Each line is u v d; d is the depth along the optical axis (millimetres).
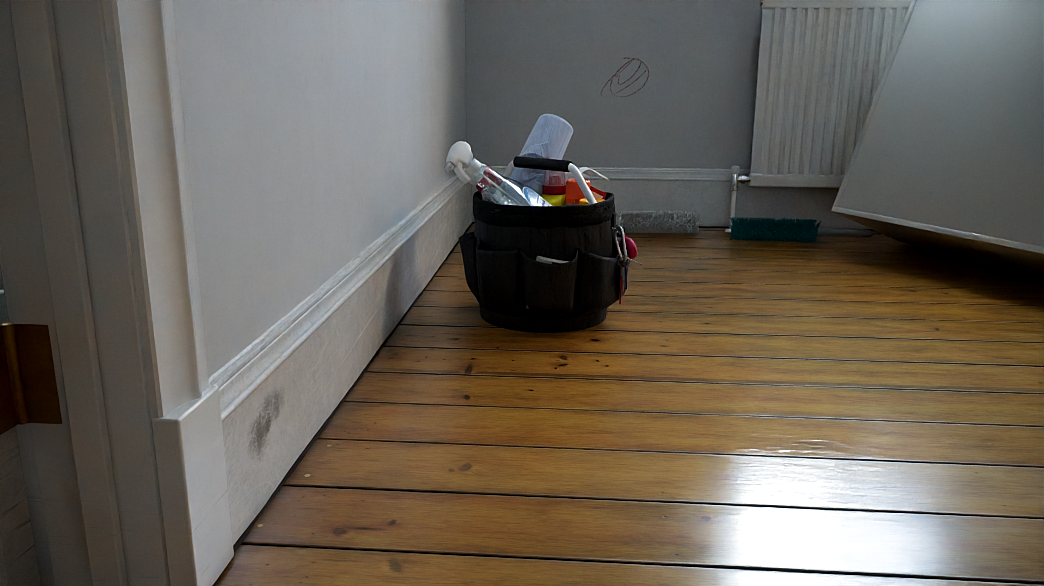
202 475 872
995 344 1710
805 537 1008
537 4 2797
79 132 748
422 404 1400
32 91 730
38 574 862
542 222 1695
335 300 1363
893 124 2399
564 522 1039
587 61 2831
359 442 1256
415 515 1053
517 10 2807
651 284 2166
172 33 802
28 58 722
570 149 2910
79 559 864
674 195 2900
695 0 2754
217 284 965
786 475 1160
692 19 2770
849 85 2703
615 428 1308
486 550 978
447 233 2443
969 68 2236
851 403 1408
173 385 838
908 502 1090
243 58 1021
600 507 1074
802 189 2860
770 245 2641
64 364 795
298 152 1225
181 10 863
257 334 1088
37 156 744
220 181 966
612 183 2907
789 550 981
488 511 1064
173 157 806
